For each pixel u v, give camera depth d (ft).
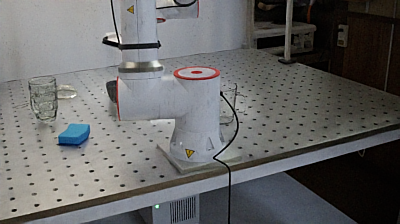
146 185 3.255
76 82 6.008
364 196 7.632
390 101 4.681
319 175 8.446
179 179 3.339
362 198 7.576
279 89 5.269
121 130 4.294
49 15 6.192
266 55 6.954
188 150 3.480
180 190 3.420
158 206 5.604
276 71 6.035
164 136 4.103
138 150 3.841
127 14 3.341
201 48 7.266
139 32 3.336
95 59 6.630
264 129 4.137
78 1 6.290
